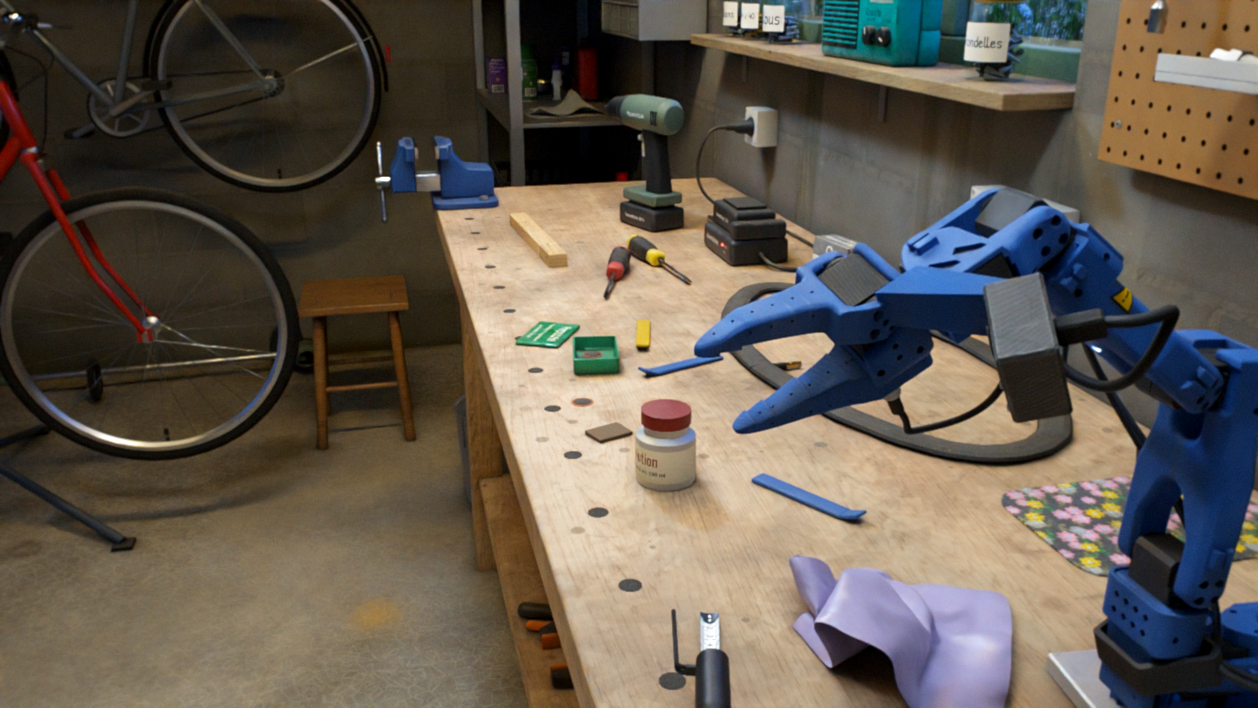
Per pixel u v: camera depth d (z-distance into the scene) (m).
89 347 3.722
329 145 3.681
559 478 0.984
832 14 1.616
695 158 2.573
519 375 1.235
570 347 1.327
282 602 2.385
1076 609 0.780
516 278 1.626
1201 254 1.005
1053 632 0.753
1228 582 0.814
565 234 1.897
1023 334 0.397
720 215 1.753
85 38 3.395
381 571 2.507
